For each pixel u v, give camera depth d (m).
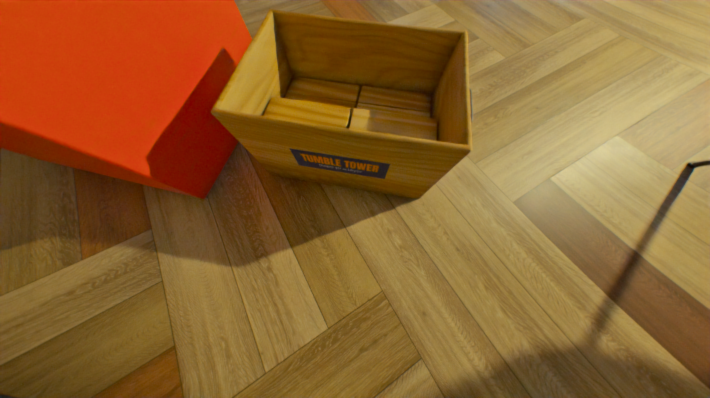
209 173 0.494
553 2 0.830
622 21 0.775
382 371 0.373
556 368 0.379
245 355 0.382
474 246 0.461
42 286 0.429
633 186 0.521
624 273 0.443
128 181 0.520
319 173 0.458
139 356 0.383
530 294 0.424
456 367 0.377
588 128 0.591
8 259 0.449
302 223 0.479
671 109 0.615
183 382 0.368
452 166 0.327
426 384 0.367
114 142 0.311
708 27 0.747
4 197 0.502
